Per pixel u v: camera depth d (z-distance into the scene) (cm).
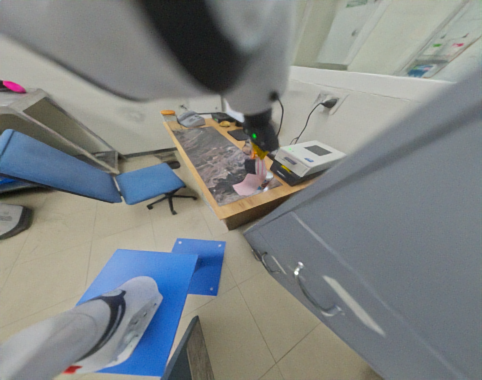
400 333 13.0
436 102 5.2
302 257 24.5
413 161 6.5
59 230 99.9
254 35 5.9
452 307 8.1
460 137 5.1
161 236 101.0
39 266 83.1
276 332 68.5
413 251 8.4
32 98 81.8
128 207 117.9
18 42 7.2
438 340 10.0
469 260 6.5
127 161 166.5
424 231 7.5
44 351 15.2
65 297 73.6
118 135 142.5
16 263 83.6
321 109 51.9
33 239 94.3
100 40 5.6
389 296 11.9
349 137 49.2
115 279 36.8
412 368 14.1
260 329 69.0
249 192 51.1
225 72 6.5
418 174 6.5
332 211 12.6
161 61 5.5
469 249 6.3
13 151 41.5
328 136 55.6
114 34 5.0
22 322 66.1
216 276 83.5
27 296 73.0
